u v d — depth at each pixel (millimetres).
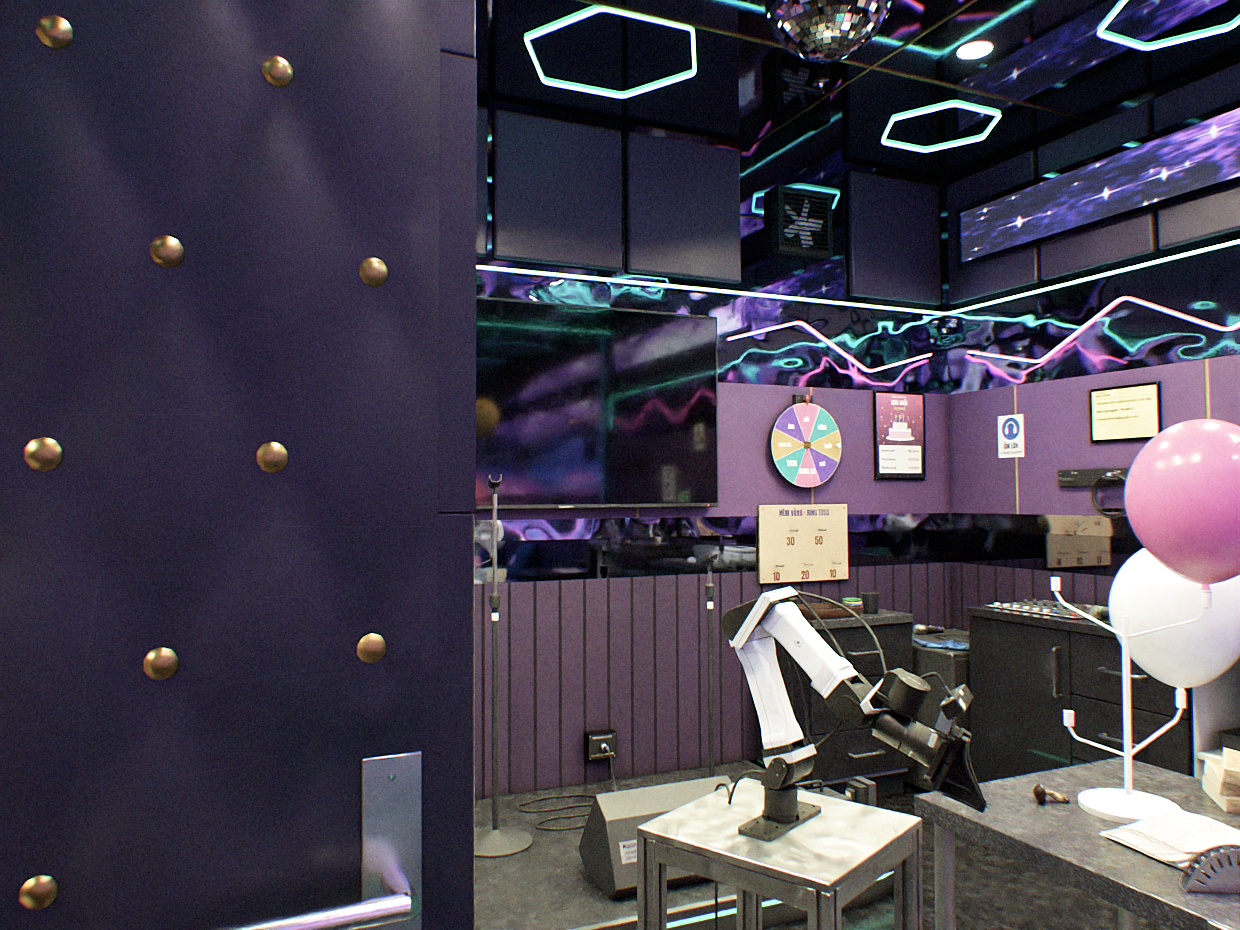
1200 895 1306
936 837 1738
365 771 659
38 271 577
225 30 633
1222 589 1635
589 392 3777
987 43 3223
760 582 4149
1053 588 1820
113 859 584
